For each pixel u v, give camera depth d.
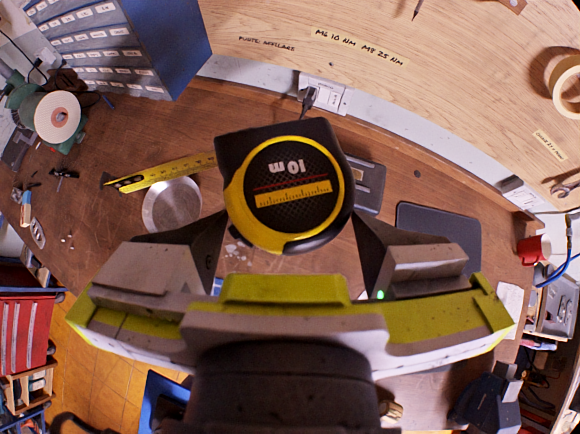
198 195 0.479
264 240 0.127
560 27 0.082
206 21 0.327
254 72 0.478
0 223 0.605
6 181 0.505
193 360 0.061
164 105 0.557
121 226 0.473
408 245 0.088
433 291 0.077
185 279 0.087
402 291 0.079
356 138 0.533
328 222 0.130
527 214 0.455
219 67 0.489
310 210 0.130
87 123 0.551
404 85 0.333
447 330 0.062
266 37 0.341
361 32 0.272
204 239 0.109
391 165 0.518
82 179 0.503
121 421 1.016
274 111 0.549
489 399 0.299
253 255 0.465
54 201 0.486
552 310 0.553
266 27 0.318
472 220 0.484
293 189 0.131
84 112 0.564
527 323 0.553
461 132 0.360
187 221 0.466
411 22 0.219
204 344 0.053
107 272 0.075
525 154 0.298
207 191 0.496
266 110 0.549
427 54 0.255
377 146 0.530
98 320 0.066
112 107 0.553
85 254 0.454
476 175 0.480
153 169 0.150
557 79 0.125
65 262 0.446
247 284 0.058
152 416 0.343
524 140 0.275
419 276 0.083
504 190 0.431
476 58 0.212
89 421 0.969
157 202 0.475
